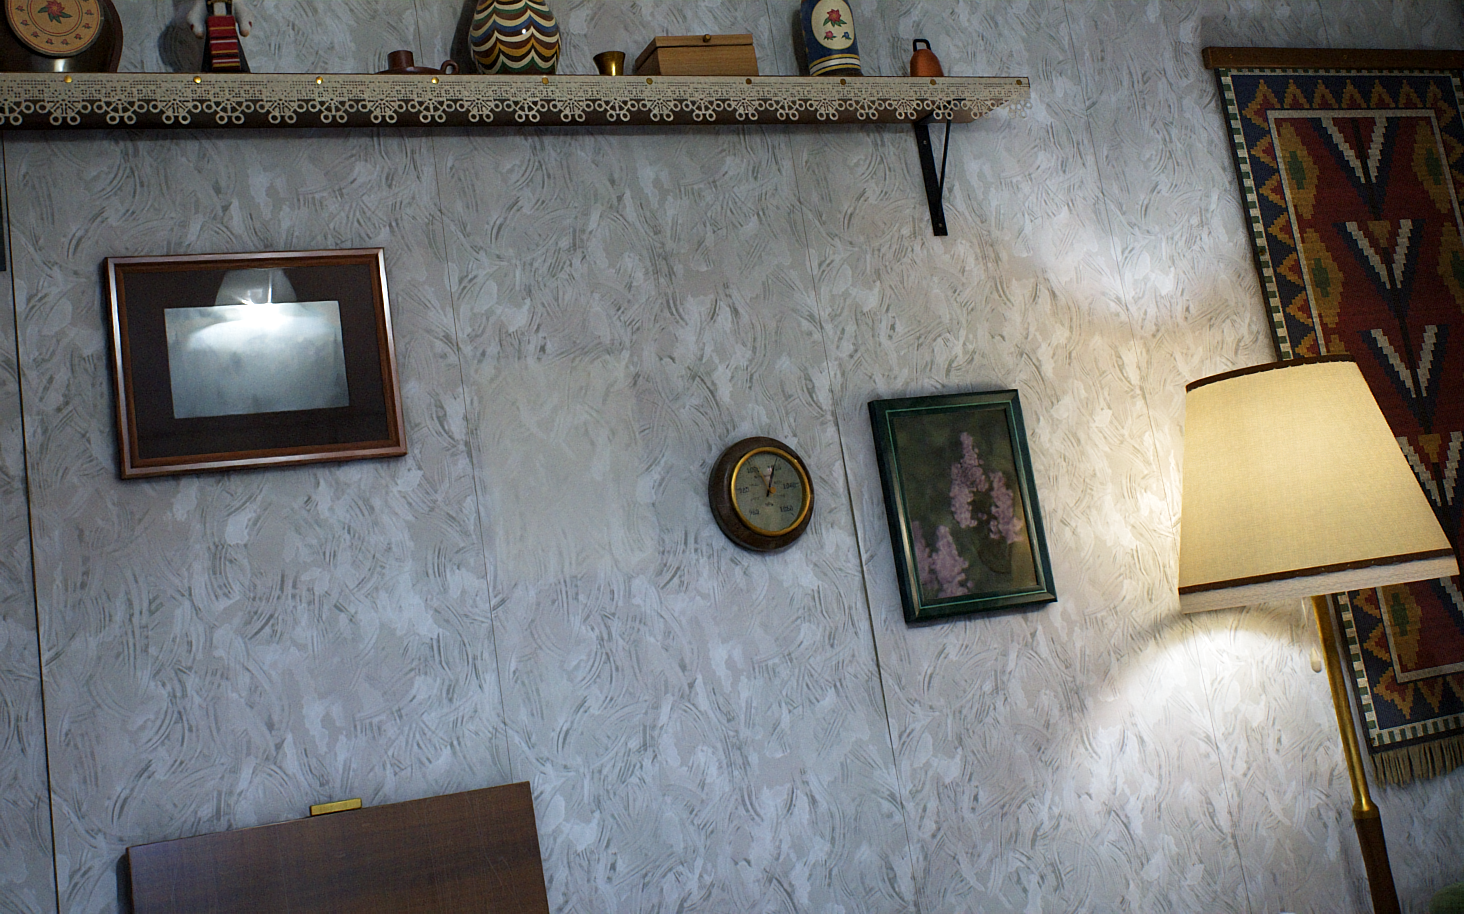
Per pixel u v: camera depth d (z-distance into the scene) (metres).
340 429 2.212
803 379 2.497
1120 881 2.492
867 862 2.353
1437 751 2.753
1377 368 2.903
